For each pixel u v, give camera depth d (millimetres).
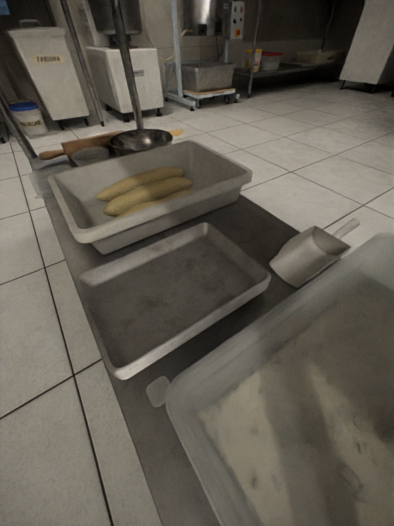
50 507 397
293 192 1142
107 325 366
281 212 1019
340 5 3131
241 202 674
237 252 460
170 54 2432
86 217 621
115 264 439
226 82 2323
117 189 644
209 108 2350
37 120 1737
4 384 534
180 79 2236
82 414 490
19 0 1677
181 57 2507
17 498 405
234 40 2718
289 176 1264
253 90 3001
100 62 1828
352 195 1118
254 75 2526
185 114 2193
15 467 434
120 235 501
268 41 2965
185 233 501
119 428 473
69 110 1781
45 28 1457
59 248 863
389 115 2091
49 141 1687
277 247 536
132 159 697
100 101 2331
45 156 844
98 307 388
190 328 337
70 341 605
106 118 2113
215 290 417
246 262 445
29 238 906
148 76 1883
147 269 455
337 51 3118
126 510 393
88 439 461
